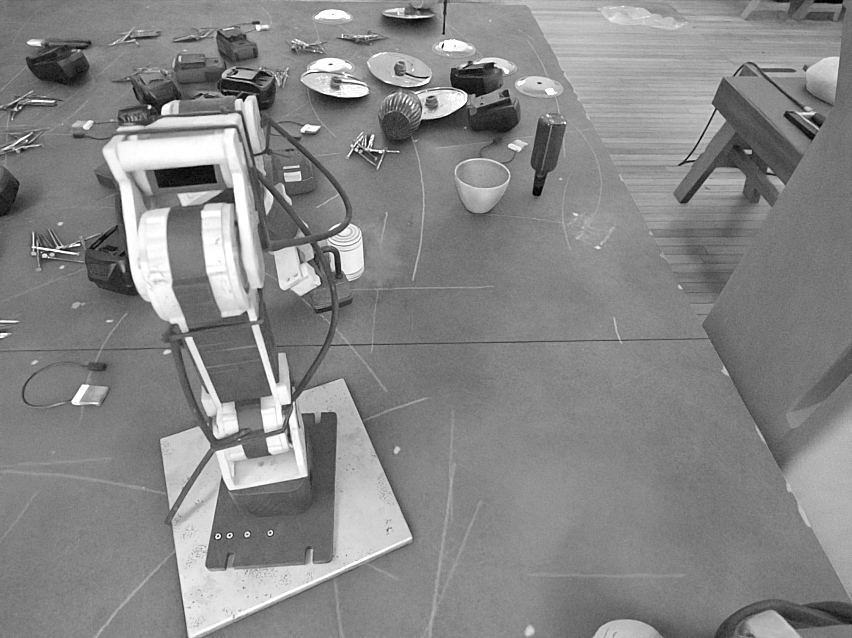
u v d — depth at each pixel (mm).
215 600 528
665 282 887
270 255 901
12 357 739
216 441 468
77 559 563
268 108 1254
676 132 3049
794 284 1052
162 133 386
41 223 938
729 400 729
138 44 1483
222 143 343
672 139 2992
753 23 4341
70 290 830
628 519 612
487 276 883
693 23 4294
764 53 3908
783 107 1932
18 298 815
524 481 639
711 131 3071
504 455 661
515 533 596
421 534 592
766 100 1966
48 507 599
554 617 540
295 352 761
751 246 1251
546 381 741
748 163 2348
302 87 1335
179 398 702
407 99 1112
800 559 587
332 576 554
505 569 570
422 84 1357
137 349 756
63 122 1179
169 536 582
